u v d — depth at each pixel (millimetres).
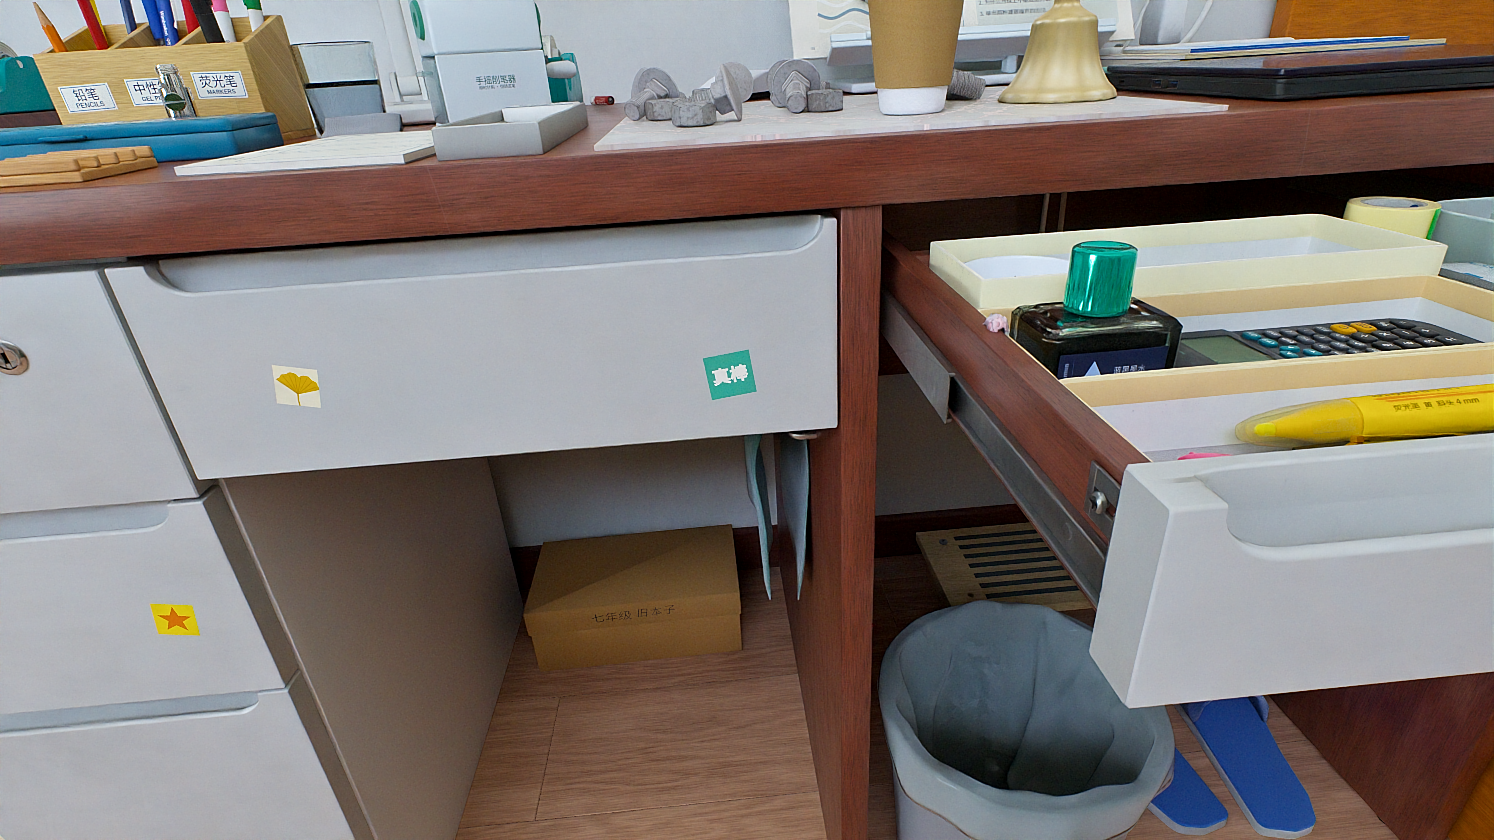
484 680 1008
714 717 1005
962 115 476
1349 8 926
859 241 450
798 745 957
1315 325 399
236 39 655
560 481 1200
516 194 419
